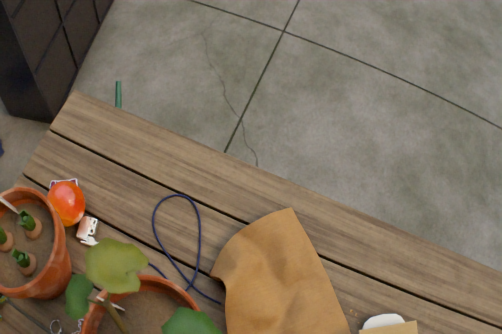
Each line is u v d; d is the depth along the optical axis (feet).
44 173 2.671
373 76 6.830
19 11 4.612
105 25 7.171
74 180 2.640
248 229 2.475
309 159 6.059
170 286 1.855
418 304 2.365
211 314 2.317
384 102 6.592
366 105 6.544
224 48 6.960
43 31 5.320
